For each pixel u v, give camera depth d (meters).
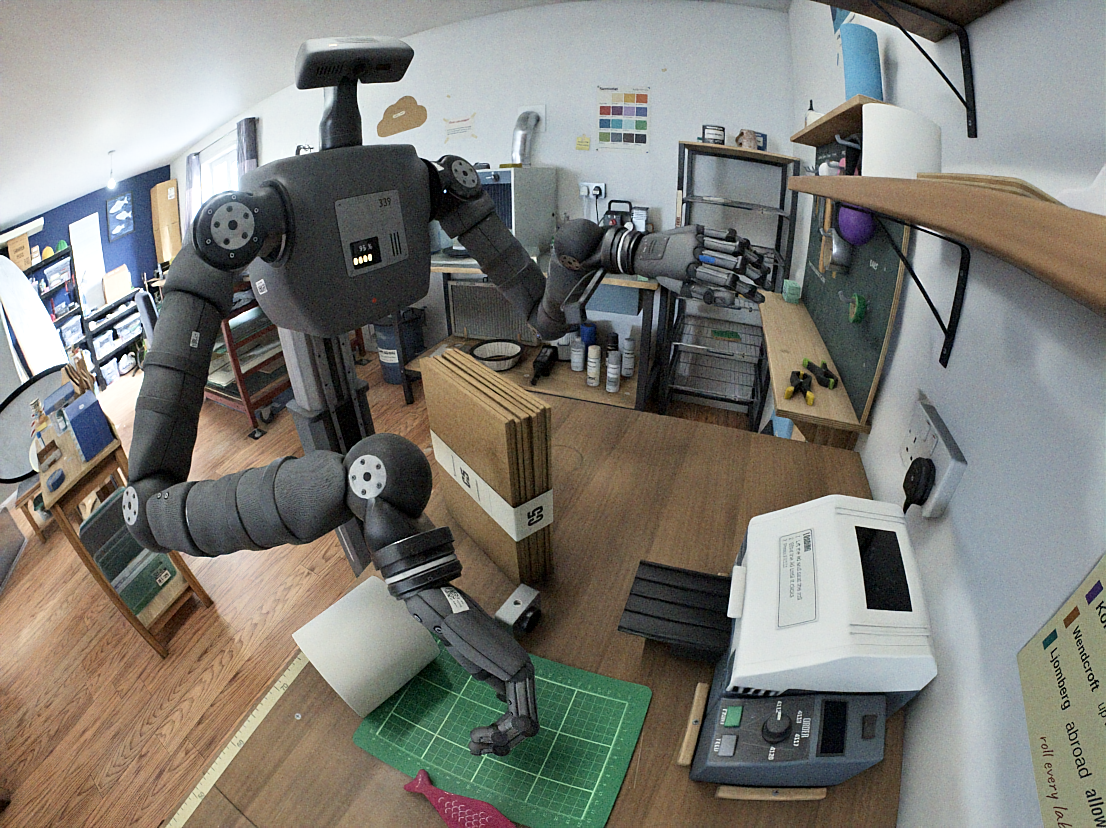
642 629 0.372
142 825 0.335
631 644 0.416
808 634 0.276
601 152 2.143
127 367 3.321
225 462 2.081
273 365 2.649
